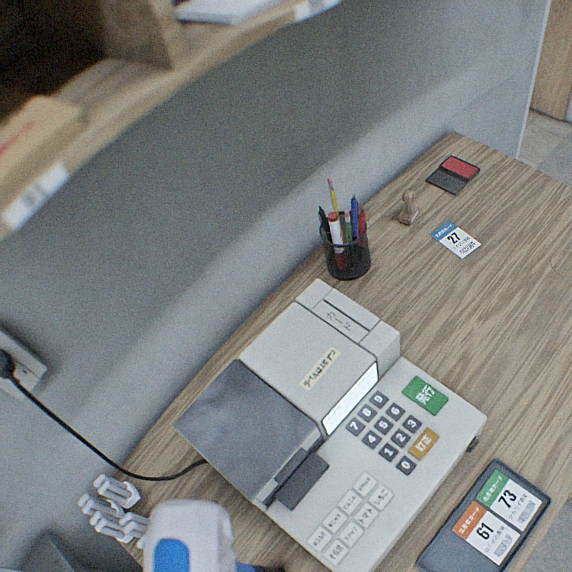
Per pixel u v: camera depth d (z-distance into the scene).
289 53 0.523
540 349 0.794
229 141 0.548
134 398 0.679
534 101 2.152
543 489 0.708
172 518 0.349
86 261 0.469
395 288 0.834
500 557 0.666
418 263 0.856
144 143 0.441
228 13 0.225
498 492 0.700
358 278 0.842
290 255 0.831
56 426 0.555
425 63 0.775
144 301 0.592
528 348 0.794
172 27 0.184
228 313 0.775
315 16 0.507
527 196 0.929
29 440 0.519
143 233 0.523
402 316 0.813
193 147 0.505
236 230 0.671
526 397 0.762
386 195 0.921
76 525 0.688
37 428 0.523
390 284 0.838
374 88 0.715
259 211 0.689
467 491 0.706
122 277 0.533
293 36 0.506
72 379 0.544
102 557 0.798
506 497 0.698
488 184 0.939
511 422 0.746
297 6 0.237
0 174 0.168
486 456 0.726
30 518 0.578
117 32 0.197
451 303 0.824
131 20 0.182
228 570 0.376
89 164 0.397
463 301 0.826
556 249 0.876
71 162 0.188
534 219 0.904
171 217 0.547
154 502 0.690
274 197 0.698
